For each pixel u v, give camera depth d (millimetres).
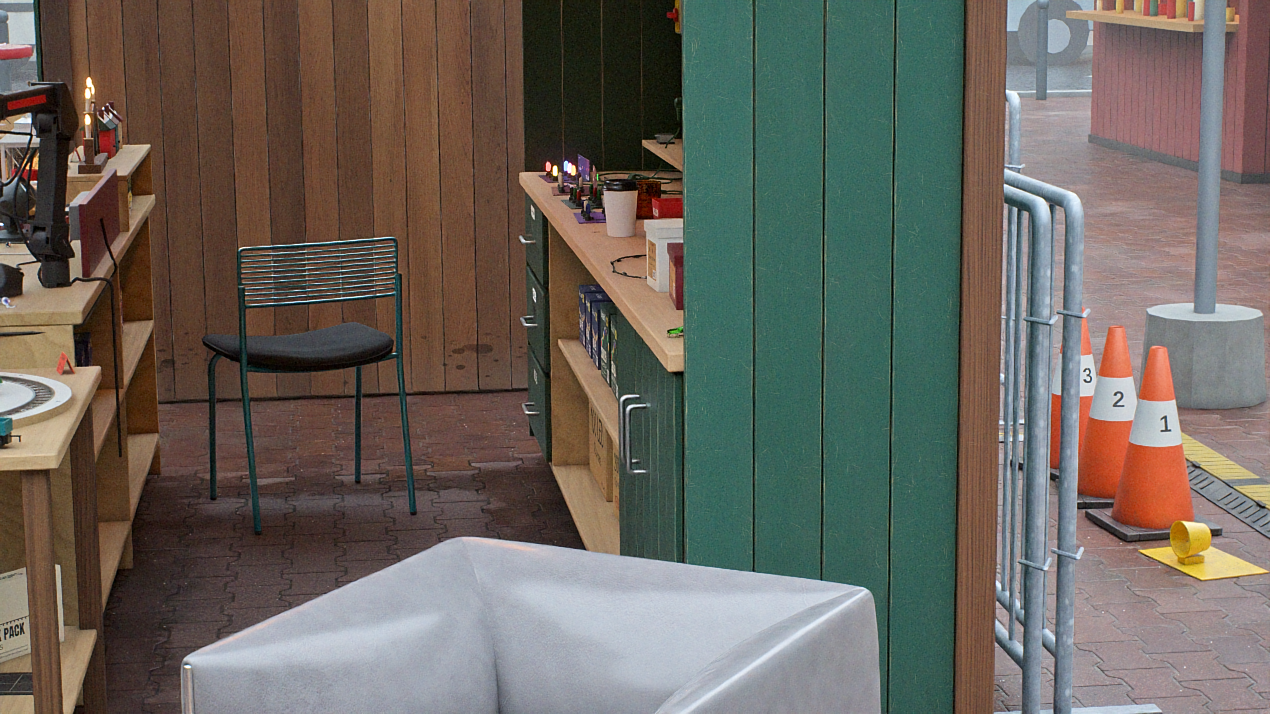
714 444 4075
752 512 4107
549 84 7174
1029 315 5037
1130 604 5701
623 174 7080
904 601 4172
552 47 7155
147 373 7110
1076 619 5581
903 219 4046
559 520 6566
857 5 3970
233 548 6300
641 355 4533
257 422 7917
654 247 4796
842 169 4018
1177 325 8000
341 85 8115
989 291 4073
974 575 4164
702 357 4044
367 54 8108
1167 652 5325
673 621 3292
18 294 5078
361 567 6099
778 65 3971
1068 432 4776
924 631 4187
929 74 4007
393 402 8230
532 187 6749
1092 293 10506
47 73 7970
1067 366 4753
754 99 3979
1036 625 4766
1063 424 4780
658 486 4362
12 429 4046
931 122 4022
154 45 8012
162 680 5194
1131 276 11001
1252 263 11389
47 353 4884
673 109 7236
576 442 6696
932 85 4011
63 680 4497
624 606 3335
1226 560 6069
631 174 6752
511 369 8375
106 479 6055
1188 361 7987
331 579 5989
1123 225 12871
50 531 4031
